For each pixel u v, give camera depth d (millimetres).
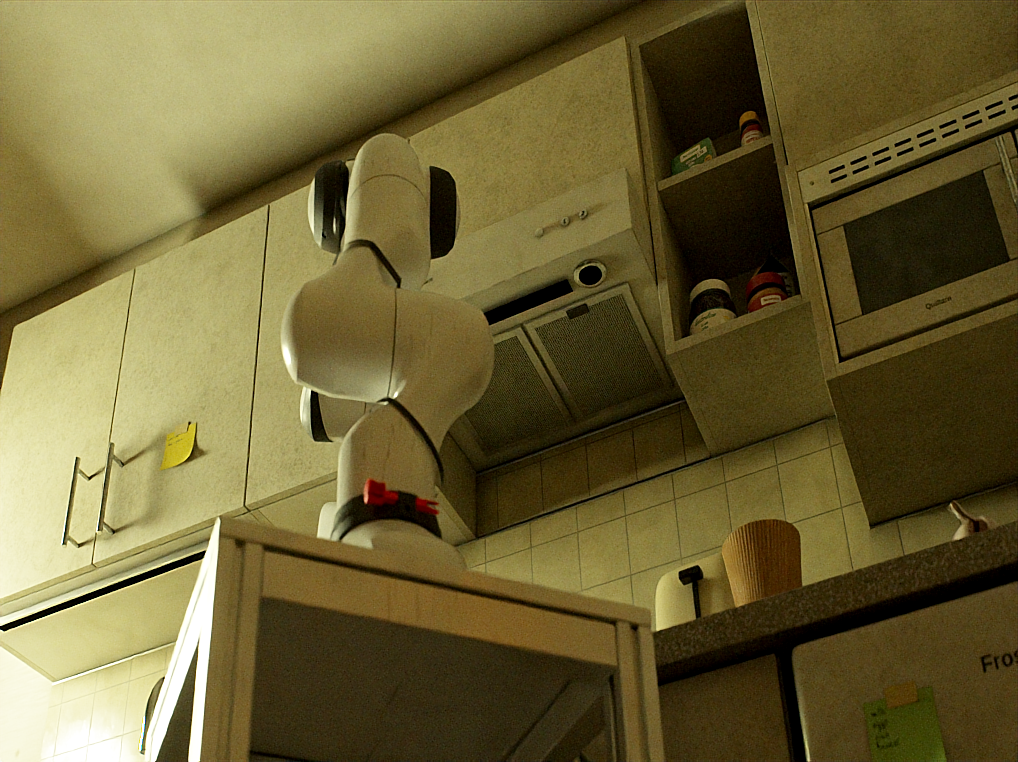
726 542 1536
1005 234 1735
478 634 1051
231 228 2658
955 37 2005
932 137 1850
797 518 2098
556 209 2088
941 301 1735
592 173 2242
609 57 2355
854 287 1810
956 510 1406
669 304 2059
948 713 1260
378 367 1355
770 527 1504
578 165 2267
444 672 1176
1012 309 1668
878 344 1754
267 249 2571
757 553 1494
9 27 2818
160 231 3304
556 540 2301
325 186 1629
